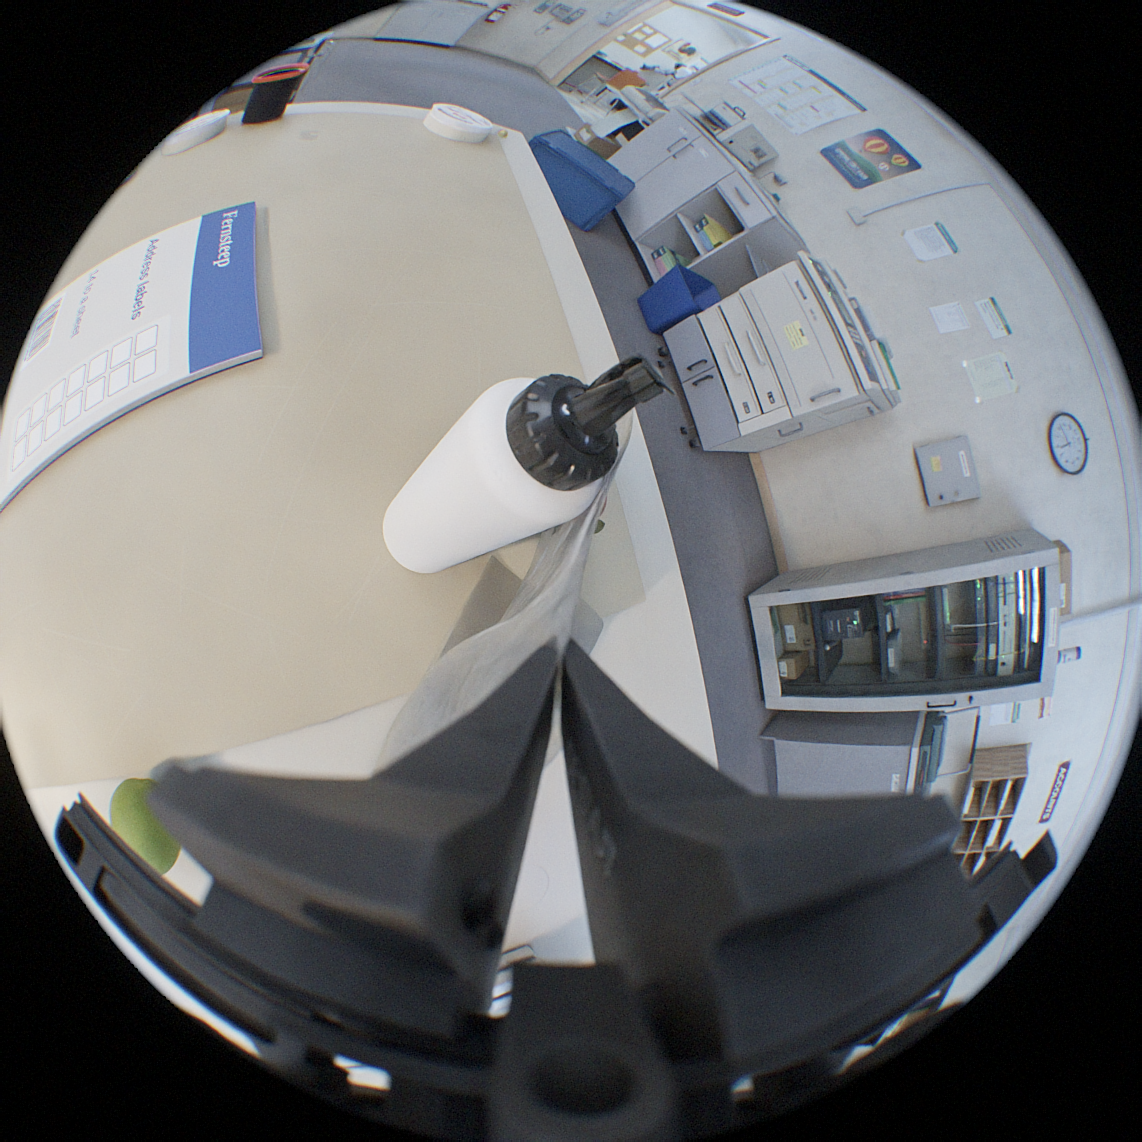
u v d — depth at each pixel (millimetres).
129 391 133
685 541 1690
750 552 2042
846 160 972
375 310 274
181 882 114
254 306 197
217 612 188
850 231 1248
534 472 139
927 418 1347
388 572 266
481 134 350
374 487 266
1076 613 725
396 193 287
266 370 217
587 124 1623
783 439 1848
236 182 159
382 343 277
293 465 231
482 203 358
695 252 1955
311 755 214
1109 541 479
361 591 253
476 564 308
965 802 1099
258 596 208
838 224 1279
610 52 1803
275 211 202
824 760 1590
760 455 2175
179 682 163
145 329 133
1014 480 1012
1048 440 766
